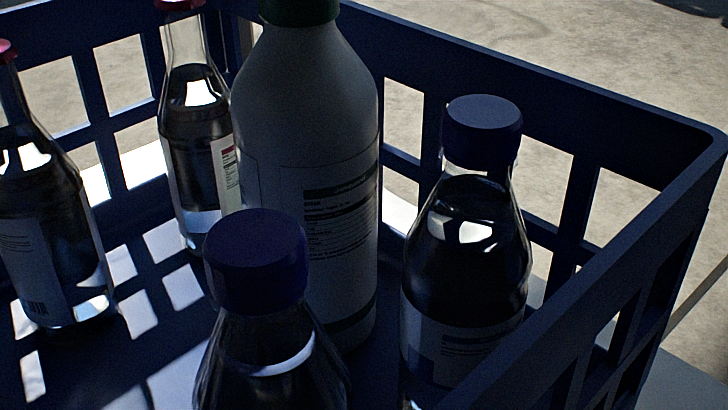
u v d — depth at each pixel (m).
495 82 0.392
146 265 0.534
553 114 0.374
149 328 0.481
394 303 0.502
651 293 0.380
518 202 0.866
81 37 0.480
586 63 1.194
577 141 0.371
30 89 1.110
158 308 0.497
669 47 1.250
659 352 0.473
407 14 1.376
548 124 0.379
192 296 0.507
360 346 0.469
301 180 0.366
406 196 0.876
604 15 1.374
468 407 0.195
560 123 0.374
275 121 0.349
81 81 0.494
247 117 0.357
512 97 0.389
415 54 0.426
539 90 0.374
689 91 1.111
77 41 0.479
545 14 1.378
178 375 0.448
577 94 0.358
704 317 0.706
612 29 1.317
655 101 1.083
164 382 0.444
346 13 0.453
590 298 0.242
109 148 0.534
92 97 0.505
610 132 0.355
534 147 0.972
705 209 0.325
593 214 0.846
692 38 1.283
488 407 0.208
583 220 0.392
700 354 0.667
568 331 0.238
